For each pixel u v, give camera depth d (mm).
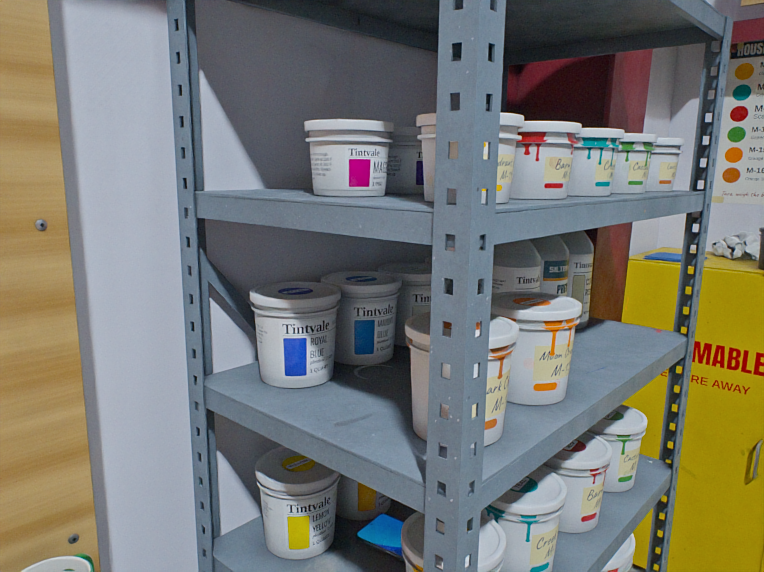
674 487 1148
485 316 528
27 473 658
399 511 983
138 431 817
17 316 628
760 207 2130
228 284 864
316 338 799
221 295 859
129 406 802
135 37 739
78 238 722
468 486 549
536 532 790
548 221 601
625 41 1100
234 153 868
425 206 540
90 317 746
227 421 927
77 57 693
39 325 645
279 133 923
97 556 732
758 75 2077
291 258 976
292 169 952
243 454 959
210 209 744
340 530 930
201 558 883
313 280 1020
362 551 880
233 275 897
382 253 1143
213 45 819
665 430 1157
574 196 777
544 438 669
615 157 781
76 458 696
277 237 949
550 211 601
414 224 533
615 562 1049
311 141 693
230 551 876
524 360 745
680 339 1066
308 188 933
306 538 852
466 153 483
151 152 775
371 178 690
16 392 638
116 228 755
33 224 627
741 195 2162
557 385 758
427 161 594
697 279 1054
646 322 1989
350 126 662
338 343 905
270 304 776
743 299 1791
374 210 562
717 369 1865
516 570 805
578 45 1157
